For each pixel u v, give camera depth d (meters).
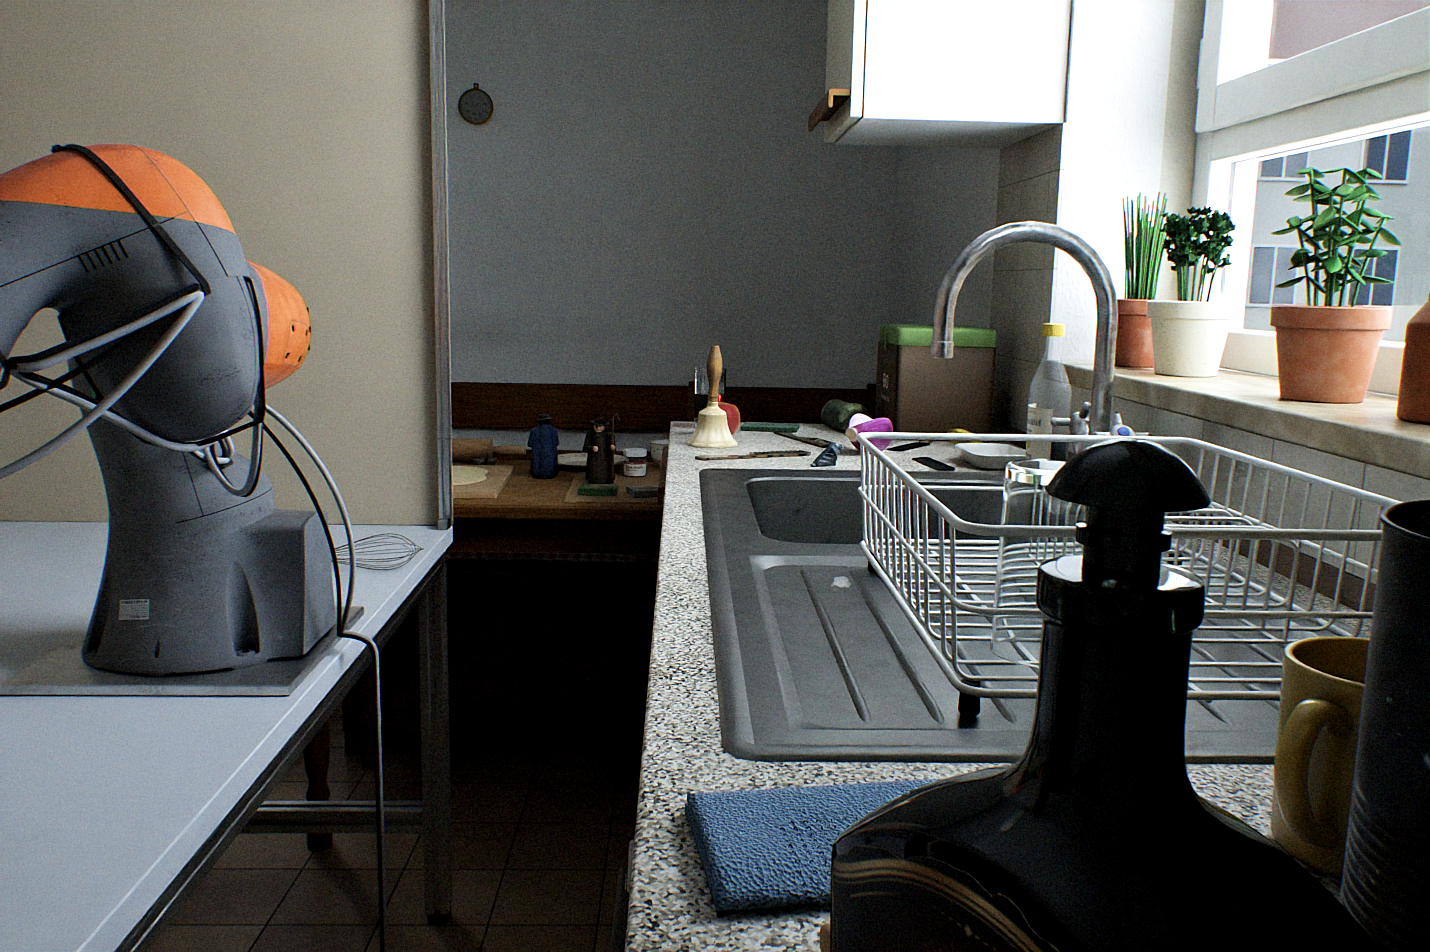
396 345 1.964
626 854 2.351
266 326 1.163
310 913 2.110
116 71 1.872
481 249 3.111
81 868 0.836
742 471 1.568
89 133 1.885
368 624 1.448
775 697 0.712
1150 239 1.668
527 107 3.055
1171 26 1.716
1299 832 0.498
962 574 0.959
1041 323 1.825
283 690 1.182
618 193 3.099
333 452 1.989
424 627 1.993
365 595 1.566
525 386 3.135
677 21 3.033
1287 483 0.894
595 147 3.078
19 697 1.167
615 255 3.126
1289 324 1.154
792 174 3.107
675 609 0.908
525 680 2.796
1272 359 1.507
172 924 2.066
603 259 3.126
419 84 1.897
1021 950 0.220
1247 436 1.156
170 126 1.889
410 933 2.053
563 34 3.029
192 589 1.218
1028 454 1.508
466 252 3.111
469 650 2.779
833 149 3.099
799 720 0.676
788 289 3.156
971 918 0.232
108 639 1.217
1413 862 0.281
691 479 1.510
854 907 0.267
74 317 0.821
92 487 1.979
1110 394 1.317
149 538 1.212
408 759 2.793
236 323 0.855
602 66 3.045
